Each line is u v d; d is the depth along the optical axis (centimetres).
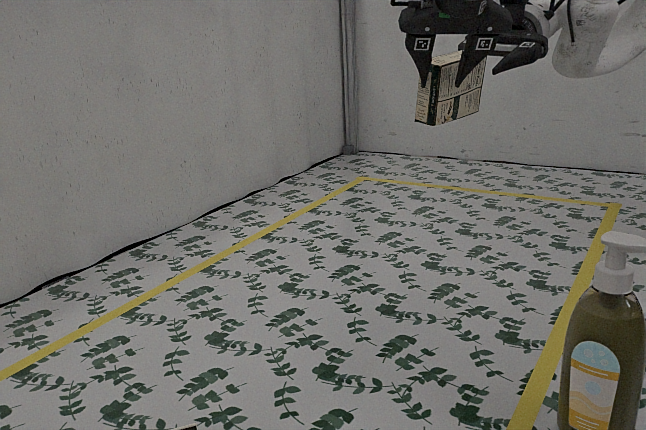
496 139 165.0
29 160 96.8
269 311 87.9
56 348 80.7
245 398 68.0
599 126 149.5
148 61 113.9
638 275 93.1
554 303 85.8
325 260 105.2
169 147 121.2
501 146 165.0
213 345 79.5
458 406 64.7
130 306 91.7
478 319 82.5
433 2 68.3
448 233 114.8
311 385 69.7
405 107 175.5
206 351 78.1
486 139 166.0
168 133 120.4
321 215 129.0
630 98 144.3
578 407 56.4
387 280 96.0
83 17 101.7
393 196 139.6
